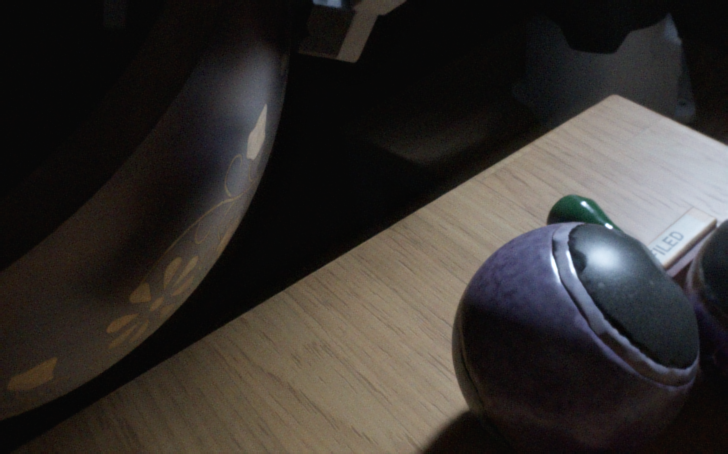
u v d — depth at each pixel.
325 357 0.289
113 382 1.320
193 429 0.271
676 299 0.195
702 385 0.246
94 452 0.269
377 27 2.337
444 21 2.294
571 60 0.601
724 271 0.204
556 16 0.586
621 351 0.184
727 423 0.232
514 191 0.350
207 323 1.403
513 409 0.197
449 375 0.272
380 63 2.129
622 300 0.188
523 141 0.646
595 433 0.189
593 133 0.377
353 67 2.137
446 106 0.714
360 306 0.308
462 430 0.252
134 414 0.281
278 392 0.279
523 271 0.202
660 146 0.359
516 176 0.359
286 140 1.877
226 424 0.271
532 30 0.640
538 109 0.664
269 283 1.464
